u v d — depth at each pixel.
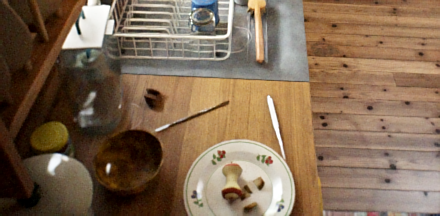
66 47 0.805
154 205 0.827
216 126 0.970
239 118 0.990
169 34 1.097
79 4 0.591
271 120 0.991
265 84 1.071
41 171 0.712
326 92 2.231
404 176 1.895
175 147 0.924
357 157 1.953
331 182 1.853
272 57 1.152
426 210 1.783
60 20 0.558
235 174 0.846
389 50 2.496
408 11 2.782
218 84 1.063
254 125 0.978
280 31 1.232
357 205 1.782
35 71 0.491
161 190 0.850
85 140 0.924
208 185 0.857
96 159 0.839
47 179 0.701
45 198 0.676
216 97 1.032
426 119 2.137
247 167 0.891
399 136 2.051
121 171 0.868
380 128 2.080
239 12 1.285
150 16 1.249
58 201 0.675
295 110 1.016
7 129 0.433
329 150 1.972
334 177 1.872
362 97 2.219
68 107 0.986
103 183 0.797
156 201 0.833
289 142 0.949
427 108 2.190
